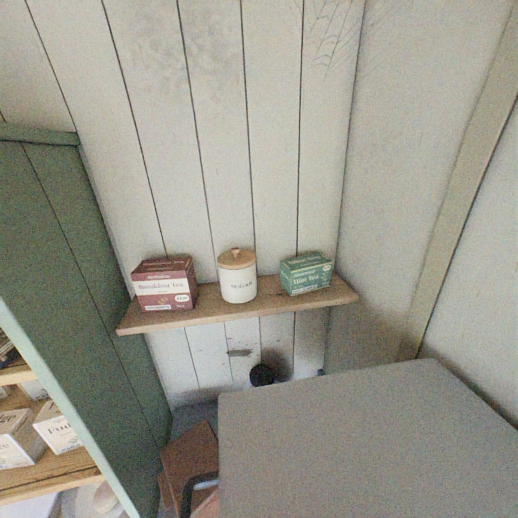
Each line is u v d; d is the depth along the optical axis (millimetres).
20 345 336
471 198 305
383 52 435
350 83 522
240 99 506
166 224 601
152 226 599
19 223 342
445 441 267
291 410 306
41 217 383
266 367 747
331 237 684
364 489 234
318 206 637
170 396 898
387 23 421
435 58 343
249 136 540
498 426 279
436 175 356
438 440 267
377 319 545
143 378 706
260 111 520
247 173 575
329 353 856
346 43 490
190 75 477
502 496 228
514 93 257
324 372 929
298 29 469
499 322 299
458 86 316
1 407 663
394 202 447
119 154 519
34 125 480
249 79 492
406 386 325
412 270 424
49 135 414
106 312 544
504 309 292
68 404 399
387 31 423
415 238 409
